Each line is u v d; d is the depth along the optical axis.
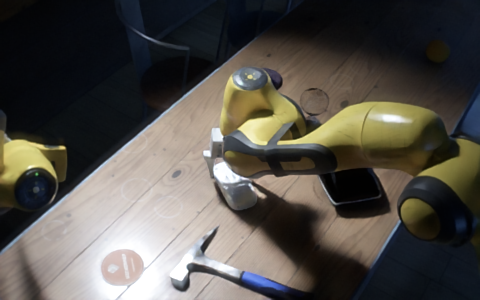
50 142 2.943
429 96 1.702
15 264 1.222
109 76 3.344
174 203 1.370
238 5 2.468
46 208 2.638
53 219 1.317
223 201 1.382
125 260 1.247
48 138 2.962
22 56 2.684
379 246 1.307
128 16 2.001
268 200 1.391
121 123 3.067
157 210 1.352
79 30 2.951
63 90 3.052
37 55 2.769
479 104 3.331
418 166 0.862
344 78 1.741
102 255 1.255
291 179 1.442
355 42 1.880
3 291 1.172
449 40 1.927
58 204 1.351
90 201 1.361
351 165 0.945
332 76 1.744
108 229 1.306
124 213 1.341
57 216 1.323
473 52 1.885
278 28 1.914
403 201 0.817
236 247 1.290
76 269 1.225
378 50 1.856
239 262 1.262
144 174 1.430
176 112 1.597
